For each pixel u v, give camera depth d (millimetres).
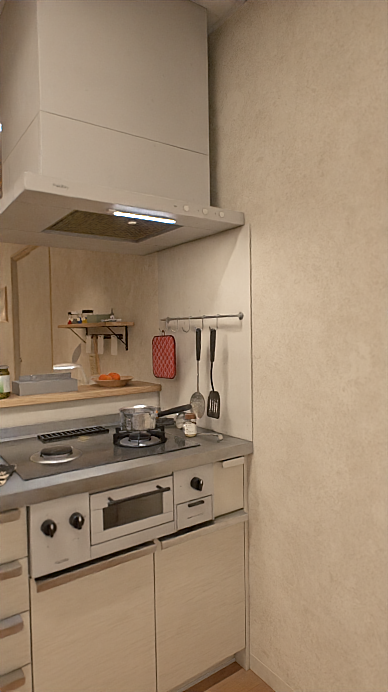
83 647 1258
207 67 1589
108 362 2572
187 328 1881
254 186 1529
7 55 1531
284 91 1403
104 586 1291
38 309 3746
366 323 1195
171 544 1382
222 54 1643
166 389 2039
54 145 1281
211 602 1522
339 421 1277
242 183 1579
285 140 1407
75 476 1232
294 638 1451
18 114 1443
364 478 1217
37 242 1810
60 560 1191
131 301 2309
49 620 1200
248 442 1572
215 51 1676
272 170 1457
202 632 1502
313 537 1371
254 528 1592
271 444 1506
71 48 1304
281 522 1481
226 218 1526
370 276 1180
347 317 1243
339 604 1300
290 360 1423
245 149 1560
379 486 1180
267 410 1516
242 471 1592
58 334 3283
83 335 2876
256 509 1579
